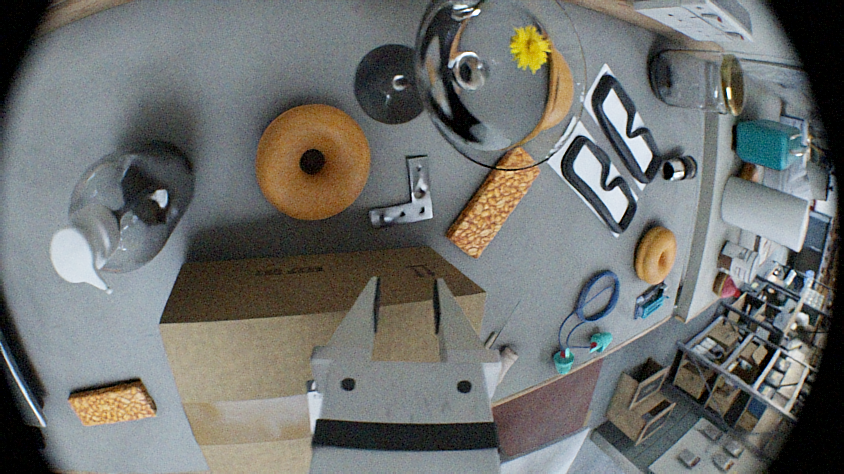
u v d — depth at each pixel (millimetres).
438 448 121
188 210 294
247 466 264
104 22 209
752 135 534
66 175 235
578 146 411
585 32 384
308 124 275
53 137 218
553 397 2081
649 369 2467
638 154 474
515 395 522
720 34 265
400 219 366
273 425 260
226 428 246
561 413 2191
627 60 421
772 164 503
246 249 324
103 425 304
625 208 493
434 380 150
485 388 147
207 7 246
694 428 2170
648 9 260
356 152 295
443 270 331
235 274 292
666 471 1885
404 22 313
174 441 346
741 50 410
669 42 446
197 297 248
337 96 314
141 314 299
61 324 262
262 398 250
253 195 313
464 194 388
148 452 336
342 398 140
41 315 248
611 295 539
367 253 360
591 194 439
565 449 670
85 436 295
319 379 175
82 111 226
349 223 353
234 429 249
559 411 2171
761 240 677
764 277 3217
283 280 290
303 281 292
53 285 250
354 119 326
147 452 335
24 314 237
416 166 356
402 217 366
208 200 299
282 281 288
